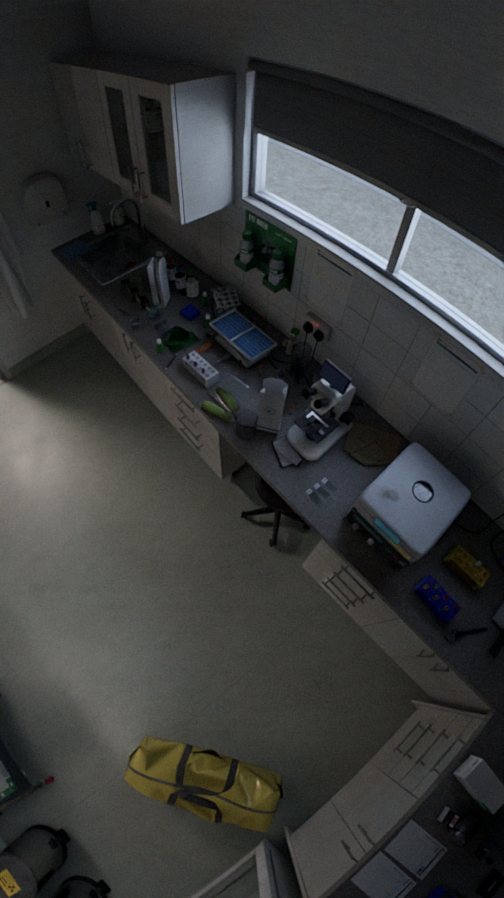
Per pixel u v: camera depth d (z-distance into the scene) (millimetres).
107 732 1853
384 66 852
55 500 2535
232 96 1291
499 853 939
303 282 1751
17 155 1867
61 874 1397
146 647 2117
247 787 1541
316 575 2142
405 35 747
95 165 1914
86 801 1637
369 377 1794
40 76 1605
